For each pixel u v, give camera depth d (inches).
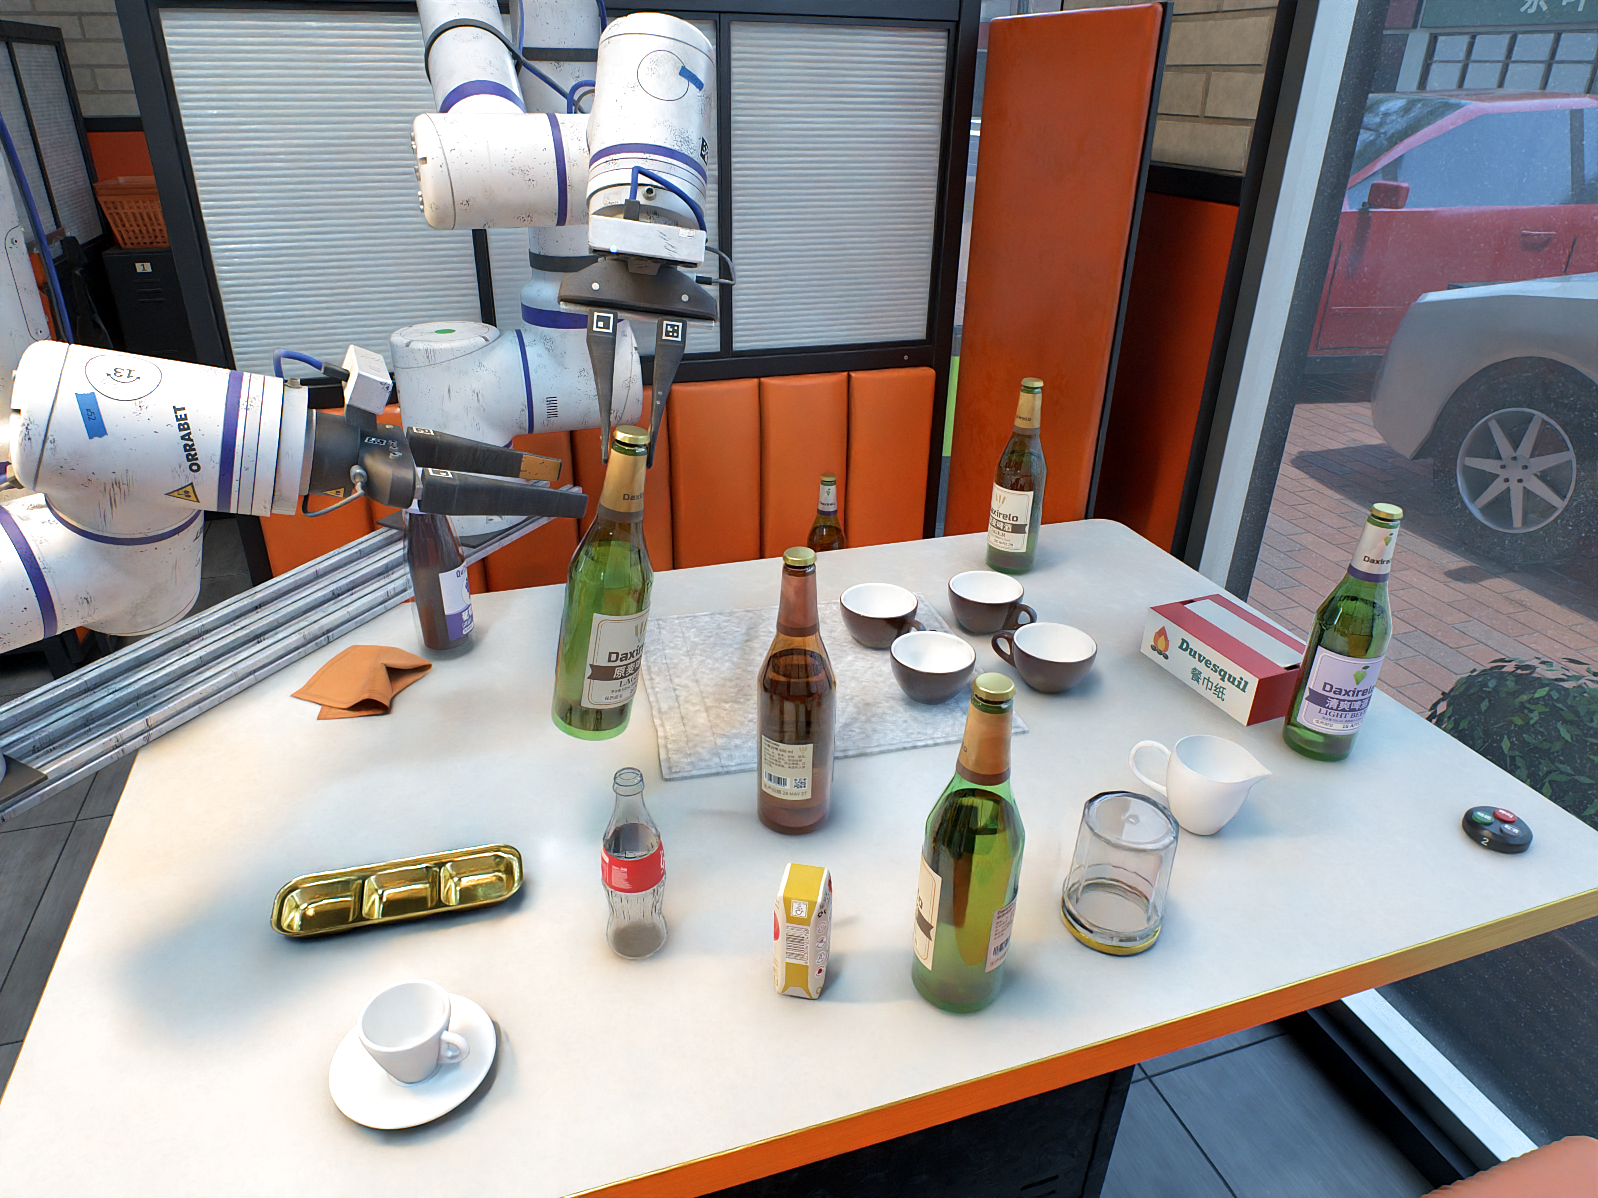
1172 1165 57.85
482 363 57.20
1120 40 57.42
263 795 40.29
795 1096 28.72
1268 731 45.49
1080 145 62.09
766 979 32.49
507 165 35.32
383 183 64.34
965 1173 46.26
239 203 62.29
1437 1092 57.52
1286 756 43.79
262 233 63.39
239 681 46.91
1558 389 122.86
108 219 121.24
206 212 61.94
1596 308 117.97
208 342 64.35
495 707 46.26
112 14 123.28
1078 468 67.27
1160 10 54.83
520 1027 30.65
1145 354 72.18
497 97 36.97
